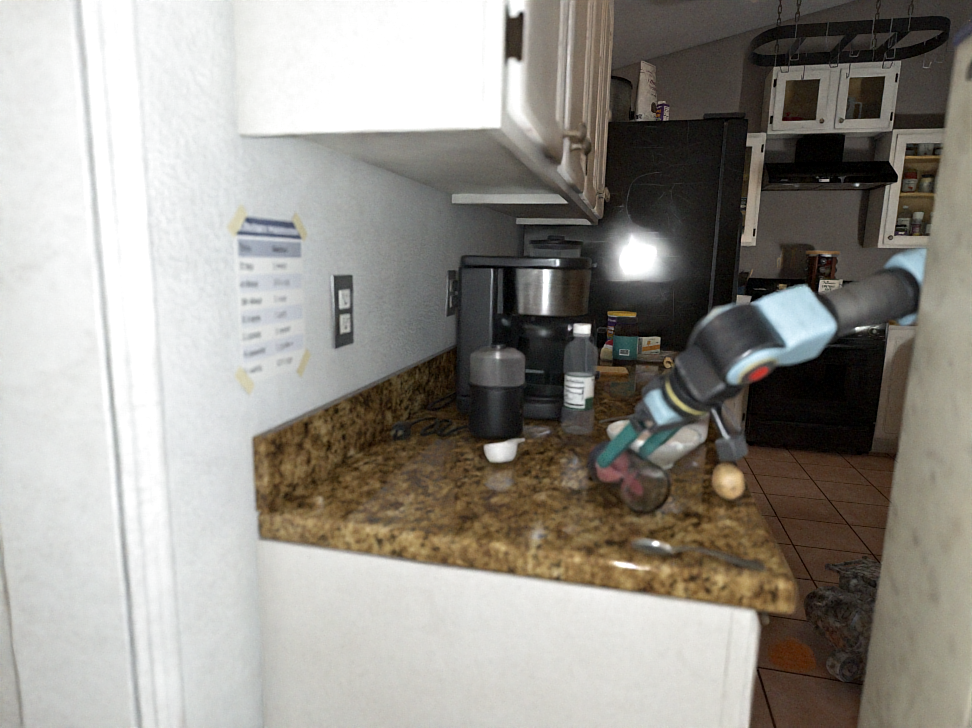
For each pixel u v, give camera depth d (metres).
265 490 0.771
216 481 0.703
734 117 2.148
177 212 0.617
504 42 0.624
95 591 0.587
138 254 0.555
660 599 0.671
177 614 0.631
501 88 0.624
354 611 0.769
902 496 0.627
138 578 0.584
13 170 0.529
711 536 0.740
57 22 0.495
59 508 0.580
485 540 0.718
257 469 0.769
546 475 0.938
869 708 0.674
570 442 1.109
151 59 0.572
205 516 0.688
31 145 0.521
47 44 0.501
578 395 1.150
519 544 0.709
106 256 0.528
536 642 0.715
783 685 1.840
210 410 0.685
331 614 0.778
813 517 3.075
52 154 0.517
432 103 0.642
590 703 0.711
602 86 1.833
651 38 4.148
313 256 0.883
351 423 0.995
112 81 0.521
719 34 4.339
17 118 0.520
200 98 0.638
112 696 0.604
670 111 4.597
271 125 0.689
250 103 0.691
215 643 0.720
